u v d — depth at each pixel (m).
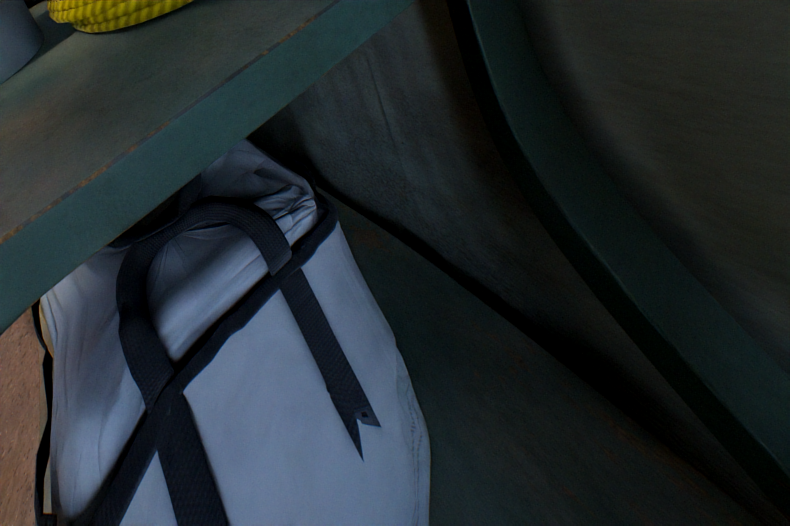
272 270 0.327
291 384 0.338
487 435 0.407
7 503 0.601
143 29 0.293
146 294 0.342
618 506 0.393
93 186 0.163
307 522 0.341
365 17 0.217
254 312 0.317
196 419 0.308
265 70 0.193
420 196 0.474
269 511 0.329
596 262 0.341
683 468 0.403
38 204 0.160
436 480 0.399
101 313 0.338
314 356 0.338
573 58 0.289
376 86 0.448
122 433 0.293
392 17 0.226
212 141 0.184
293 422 0.338
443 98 0.376
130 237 0.387
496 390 0.419
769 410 0.316
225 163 0.447
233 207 0.362
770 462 0.364
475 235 0.443
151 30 0.284
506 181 0.377
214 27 0.242
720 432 0.372
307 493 0.342
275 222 0.332
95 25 0.311
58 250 0.159
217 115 0.184
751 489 0.422
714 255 0.323
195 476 0.301
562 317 0.432
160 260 0.367
